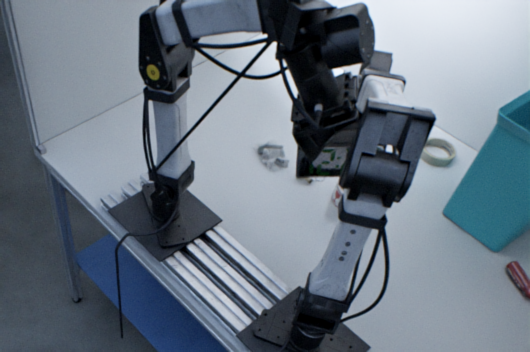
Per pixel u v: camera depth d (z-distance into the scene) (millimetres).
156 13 800
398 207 1297
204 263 1144
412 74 1438
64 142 1401
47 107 1329
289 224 1261
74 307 1986
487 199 1165
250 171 1355
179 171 1043
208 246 1213
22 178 2344
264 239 1235
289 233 1246
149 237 1171
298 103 750
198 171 1352
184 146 1017
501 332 1110
